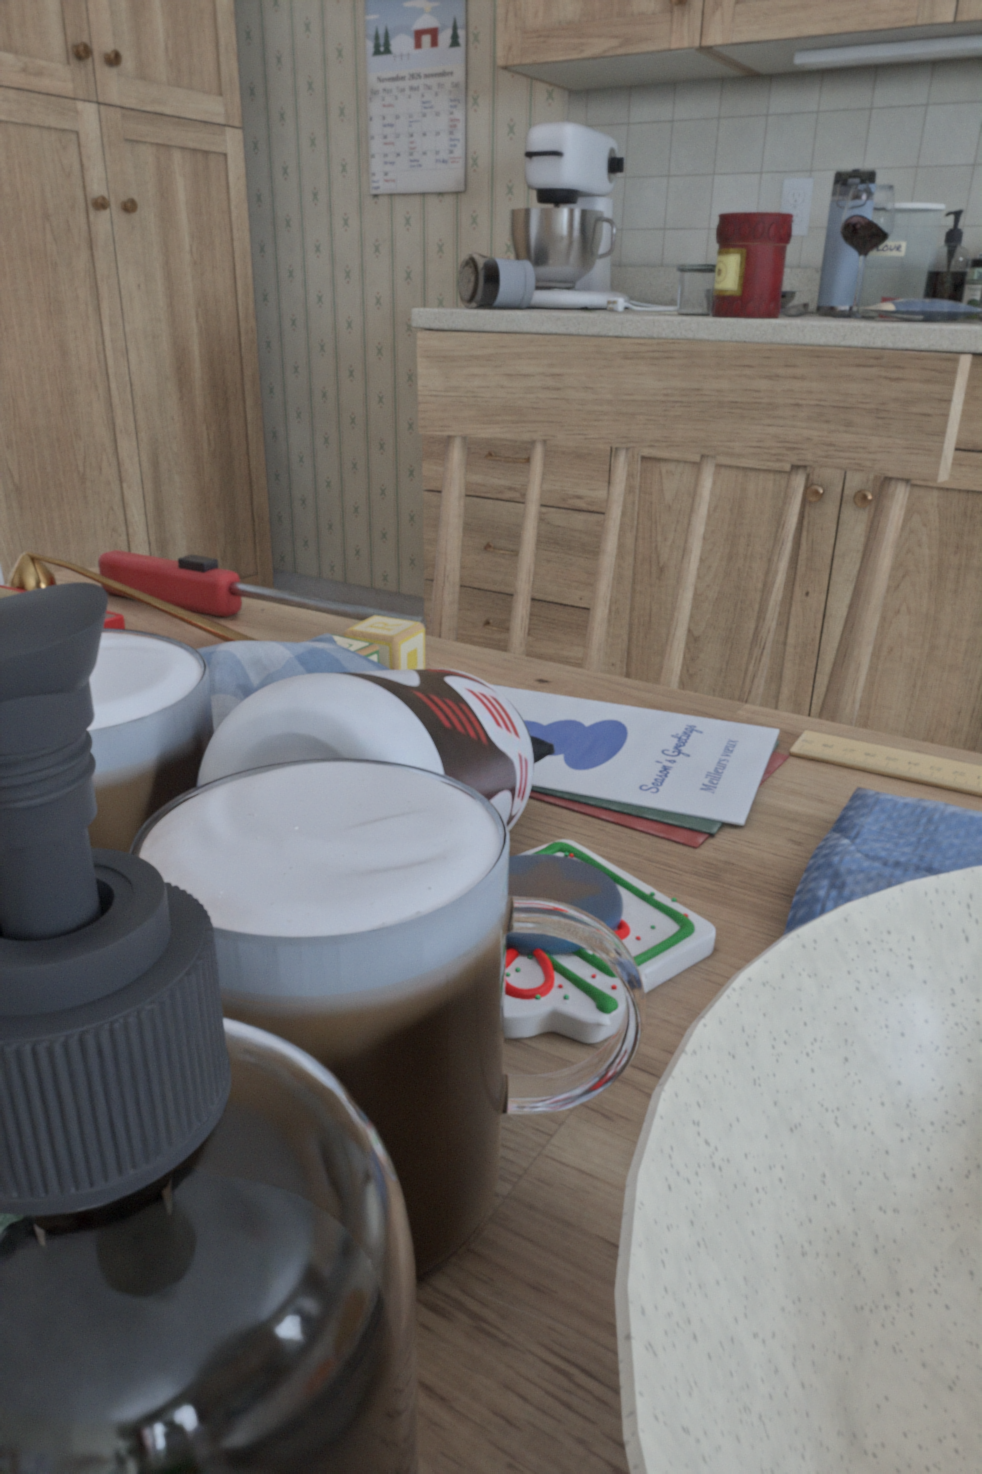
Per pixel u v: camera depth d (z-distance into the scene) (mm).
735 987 183
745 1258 158
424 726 295
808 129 2195
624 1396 115
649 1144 148
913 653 1867
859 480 1809
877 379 708
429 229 2732
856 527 1838
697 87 2280
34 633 87
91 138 2326
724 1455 126
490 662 627
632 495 2040
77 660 88
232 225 2716
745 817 441
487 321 2040
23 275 2272
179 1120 102
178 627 679
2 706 86
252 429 2936
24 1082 92
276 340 3115
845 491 1827
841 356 720
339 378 3041
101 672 303
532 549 880
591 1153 273
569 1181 265
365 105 2710
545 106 2469
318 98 2774
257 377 2908
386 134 2699
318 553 3309
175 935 105
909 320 1784
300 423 3172
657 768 484
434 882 205
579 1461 202
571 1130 281
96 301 2437
